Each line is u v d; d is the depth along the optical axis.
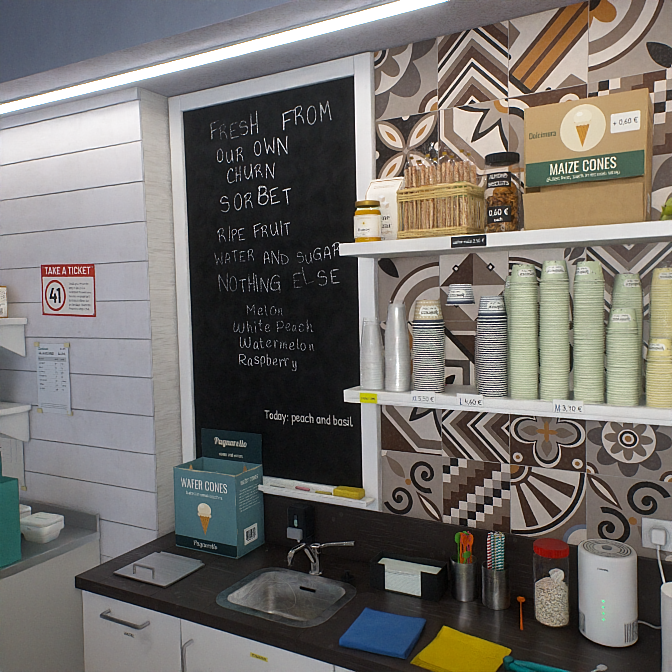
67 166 2.679
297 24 1.925
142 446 2.570
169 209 2.600
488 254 2.005
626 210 1.609
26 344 2.887
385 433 2.221
